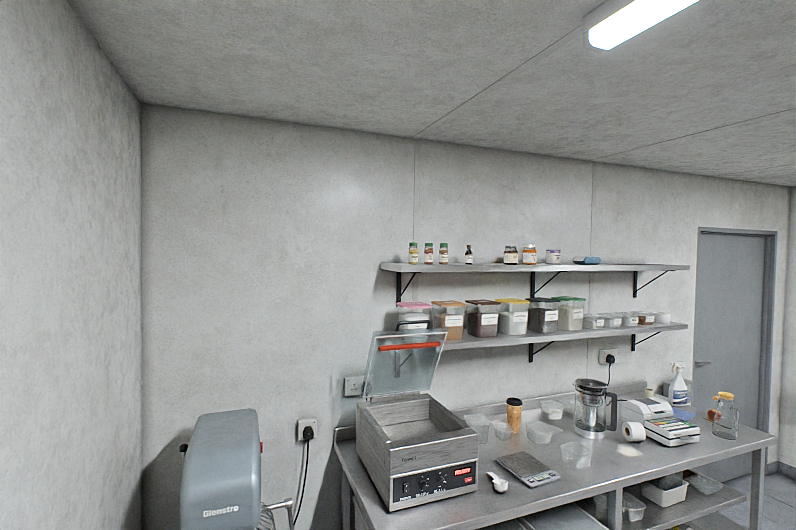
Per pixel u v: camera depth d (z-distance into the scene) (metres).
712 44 1.051
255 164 1.706
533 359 2.291
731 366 3.072
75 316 0.958
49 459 0.834
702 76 1.241
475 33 1.016
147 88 1.403
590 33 0.919
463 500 1.428
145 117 1.553
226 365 1.691
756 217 3.029
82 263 0.998
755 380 3.193
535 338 1.937
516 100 1.461
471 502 1.417
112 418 1.229
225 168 1.663
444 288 2.063
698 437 1.887
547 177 2.284
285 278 1.768
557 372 2.360
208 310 1.658
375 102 1.502
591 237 2.420
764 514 2.715
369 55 1.140
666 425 1.896
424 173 1.999
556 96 1.417
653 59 1.137
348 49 1.107
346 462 1.671
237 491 1.173
